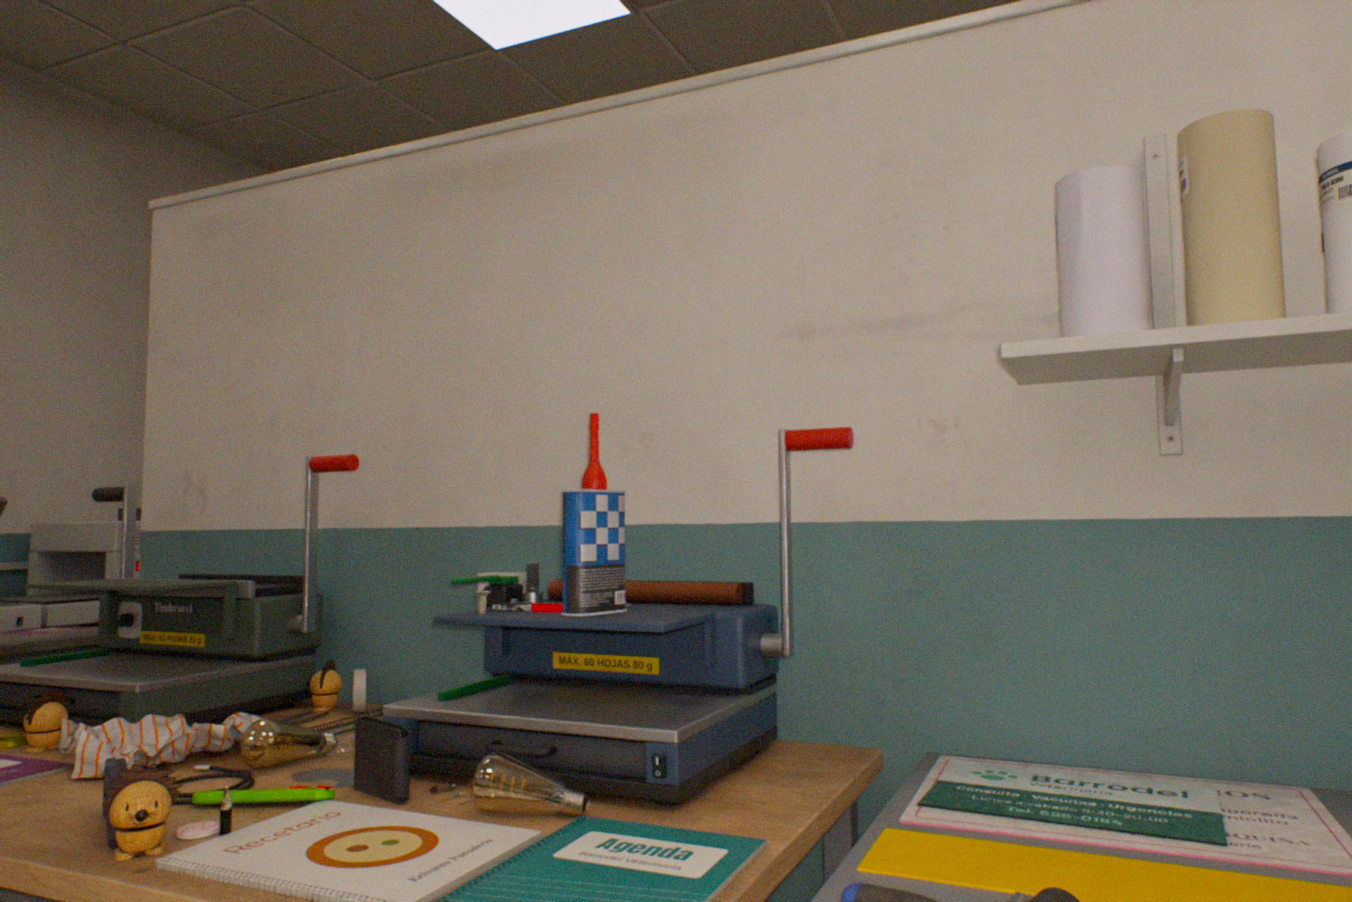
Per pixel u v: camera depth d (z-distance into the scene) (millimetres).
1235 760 1138
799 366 1406
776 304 1428
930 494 1311
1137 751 1182
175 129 4110
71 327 3665
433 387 1694
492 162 1675
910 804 1032
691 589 1361
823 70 1424
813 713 1359
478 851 887
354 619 1732
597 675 1303
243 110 3929
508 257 1645
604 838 920
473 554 1631
